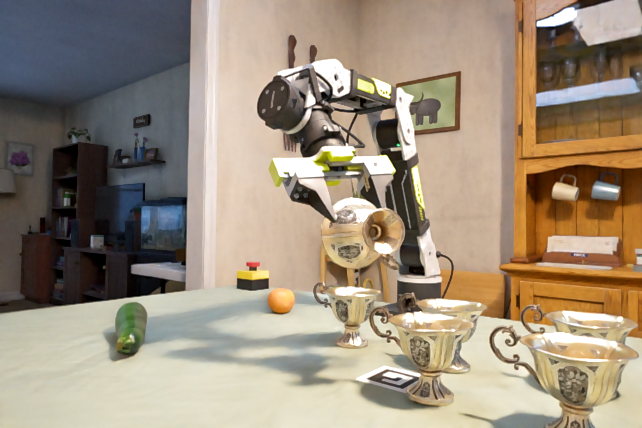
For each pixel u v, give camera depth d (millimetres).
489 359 661
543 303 1783
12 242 5484
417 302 643
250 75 2208
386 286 2683
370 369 608
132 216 4244
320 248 2611
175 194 4227
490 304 2261
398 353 685
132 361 628
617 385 392
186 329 820
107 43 3736
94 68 4354
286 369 603
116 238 4435
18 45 3805
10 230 5468
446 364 489
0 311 4804
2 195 5407
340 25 2764
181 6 3077
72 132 5084
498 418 458
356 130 2890
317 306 1066
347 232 555
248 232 2195
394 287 2702
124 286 3850
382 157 675
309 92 625
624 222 1940
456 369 596
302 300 1146
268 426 433
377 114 890
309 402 493
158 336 767
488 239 2351
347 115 2816
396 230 537
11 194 5477
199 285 1998
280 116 604
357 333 725
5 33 3564
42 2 3048
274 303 957
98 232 4688
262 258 2265
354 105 824
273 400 497
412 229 915
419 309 935
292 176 584
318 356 664
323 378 570
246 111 2188
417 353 487
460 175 2457
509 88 2302
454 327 530
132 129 4780
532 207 2135
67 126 5877
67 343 716
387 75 2771
